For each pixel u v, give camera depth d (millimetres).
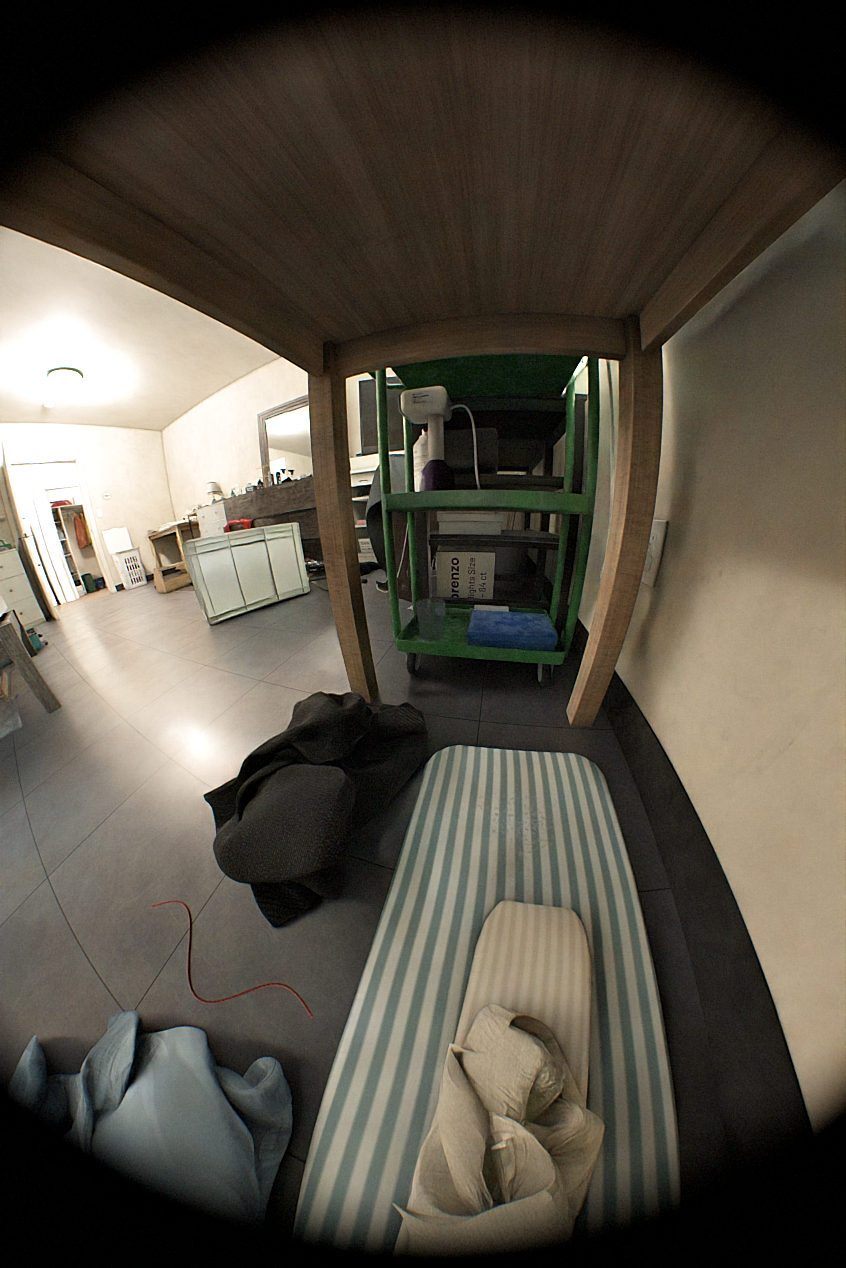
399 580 1503
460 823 285
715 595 218
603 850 225
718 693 202
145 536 2633
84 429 1372
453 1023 88
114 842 180
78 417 1183
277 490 1834
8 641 247
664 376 233
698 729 223
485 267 142
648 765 304
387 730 419
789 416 87
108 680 553
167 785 300
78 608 1674
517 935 144
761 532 147
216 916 155
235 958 121
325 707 358
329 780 275
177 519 3093
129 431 1958
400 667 692
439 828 279
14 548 963
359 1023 85
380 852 269
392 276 154
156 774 313
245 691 576
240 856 189
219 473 2597
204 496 2799
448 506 439
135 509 2410
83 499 1656
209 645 815
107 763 296
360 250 115
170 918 132
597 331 198
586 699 433
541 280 151
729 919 89
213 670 659
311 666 696
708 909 114
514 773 352
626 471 275
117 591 2345
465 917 180
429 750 436
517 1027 72
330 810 235
